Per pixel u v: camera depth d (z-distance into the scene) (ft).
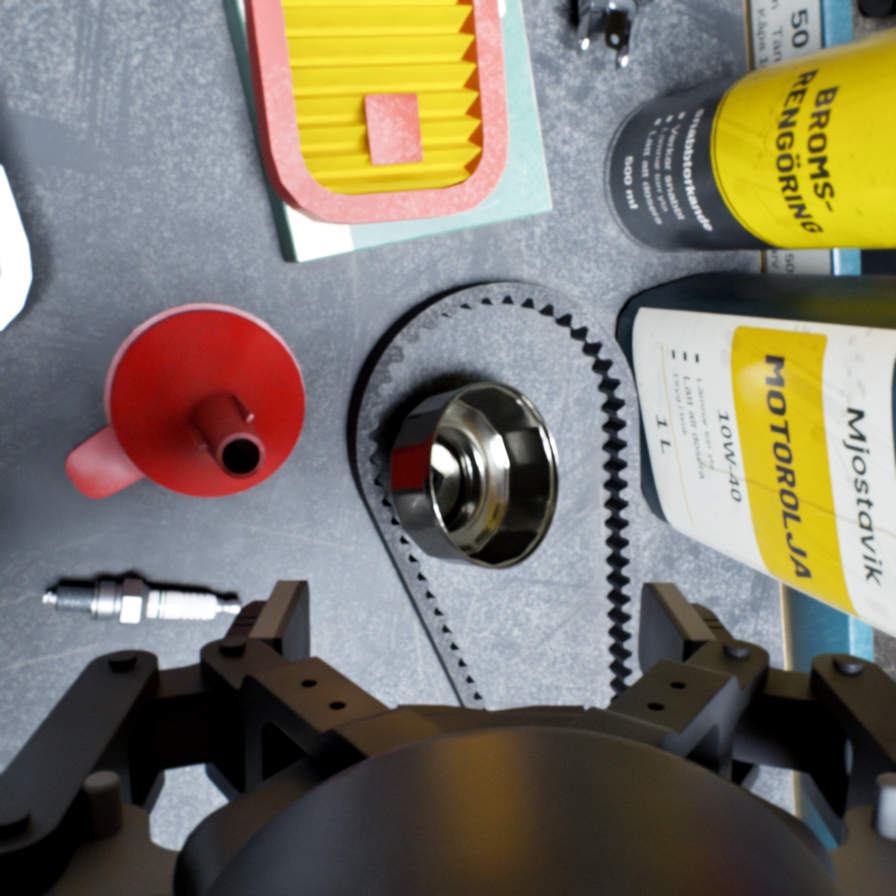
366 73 0.979
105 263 1.067
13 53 0.993
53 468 1.094
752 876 0.237
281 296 1.142
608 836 0.235
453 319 1.224
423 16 0.992
